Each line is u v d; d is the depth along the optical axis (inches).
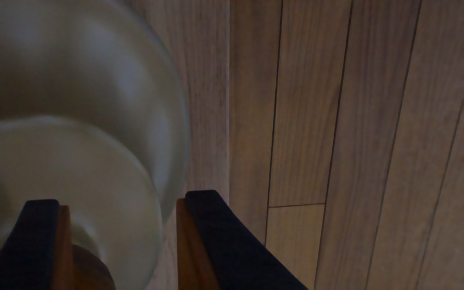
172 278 48.84
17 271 3.14
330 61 63.13
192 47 38.71
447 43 63.25
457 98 66.83
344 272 79.06
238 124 66.08
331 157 69.55
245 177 69.82
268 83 63.82
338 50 62.57
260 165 69.14
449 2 60.91
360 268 78.94
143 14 37.30
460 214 75.65
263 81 63.64
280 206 72.56
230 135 66.71
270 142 67.65
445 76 65.26
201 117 41.41
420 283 81.37
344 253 77.33
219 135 42.28
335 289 80.54
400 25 61.73
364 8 60.44
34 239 3.49
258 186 70.64
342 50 62.61
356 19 60.97
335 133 67.86
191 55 38.99
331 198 72.53
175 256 47.67
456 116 68.05
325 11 60.24
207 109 41.13
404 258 78.70
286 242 75.50
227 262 3.19
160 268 48.18
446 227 76.56
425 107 67.07
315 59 62.86
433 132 68.89
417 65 64.27
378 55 63.26
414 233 76.60
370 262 78.67
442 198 74.05
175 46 38.57
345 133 67.92
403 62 63.94
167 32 38.04
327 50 62.46
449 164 71.45
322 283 79.74
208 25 38.04
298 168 69.83
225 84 40.27
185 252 3.74
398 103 66.49
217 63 39.44
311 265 77.89
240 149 67.77
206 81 40.04
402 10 60.90
